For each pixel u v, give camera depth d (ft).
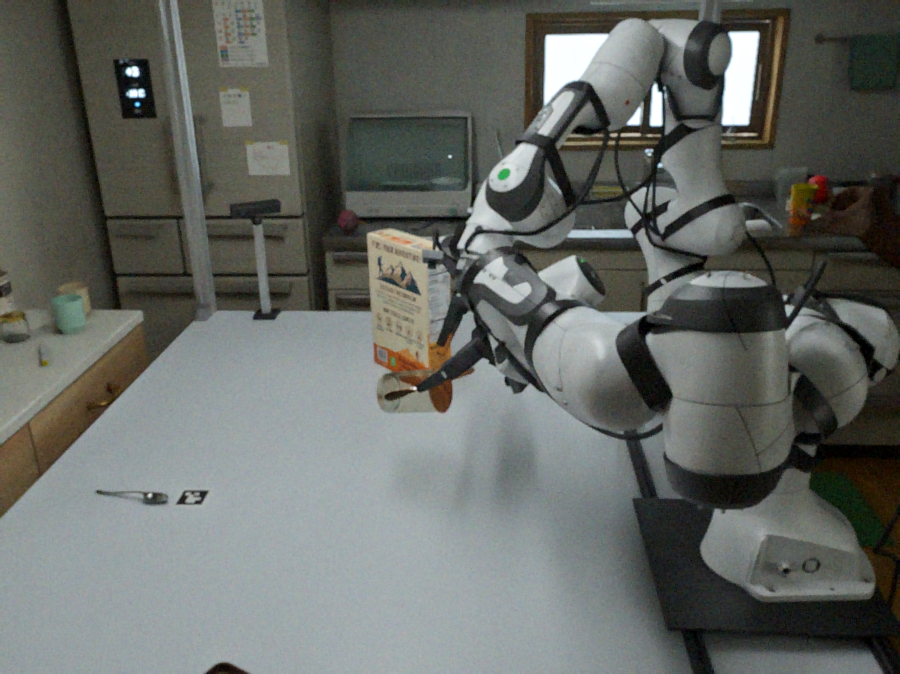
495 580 3.811
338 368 6.088
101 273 9.152
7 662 3.383
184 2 7.877
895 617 3.419
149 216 8.723
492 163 10.550
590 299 3.700
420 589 3.761
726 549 3.653
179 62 6.410
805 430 2.530
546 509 4.341
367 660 3.357
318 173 9.358
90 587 3.814
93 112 8.317
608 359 2.515
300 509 4.379
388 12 9.947
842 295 3.278
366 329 6.819
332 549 4.050
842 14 9.671
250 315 7.178
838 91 9.990
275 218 8.670
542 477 4.635
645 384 2.473
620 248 8.781
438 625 3.540
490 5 9.852
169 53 6.404
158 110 8.272
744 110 10.390
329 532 4.182
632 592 3.718
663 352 2.451
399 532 4.172
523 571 3.868
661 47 4.449
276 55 8.009
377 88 10.285
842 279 8.769
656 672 3.272
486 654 3.377
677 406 2.419
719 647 3.393
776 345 2.332
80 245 8.692
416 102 10.321
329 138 9.949
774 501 3.480
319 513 4.341
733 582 3.633
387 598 3.707
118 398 5.676
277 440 5.085
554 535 4.127
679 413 2.415
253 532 4.193
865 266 8.703
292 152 8.353
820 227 8.842
